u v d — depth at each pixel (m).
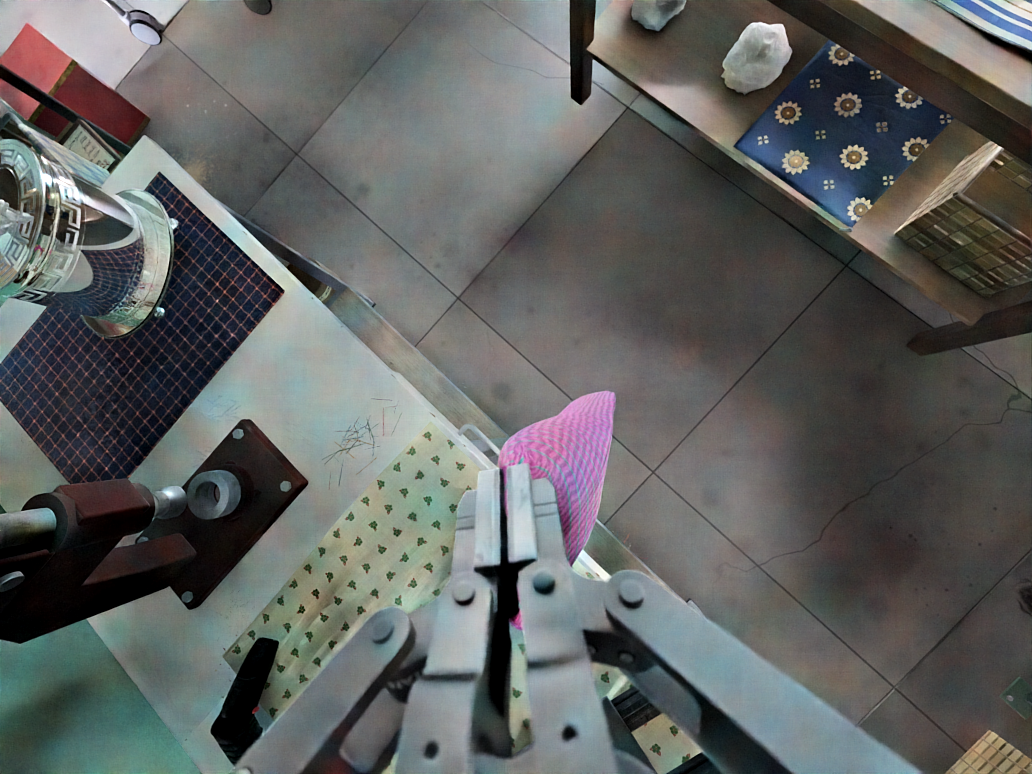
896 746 1.236
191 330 0.707
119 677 0.670
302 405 0.671
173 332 0.712
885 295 1.336
